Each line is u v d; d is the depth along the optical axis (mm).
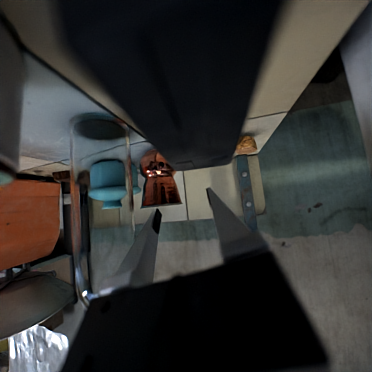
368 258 784
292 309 54
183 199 429
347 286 798
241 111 63
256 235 91
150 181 269
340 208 833
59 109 143
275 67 122
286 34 95
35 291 319
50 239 377
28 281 339
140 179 467
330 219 842
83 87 121
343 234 821
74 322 1224
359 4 80
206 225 1014
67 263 1258
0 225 288
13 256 314
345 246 815
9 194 305
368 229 793
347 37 110
